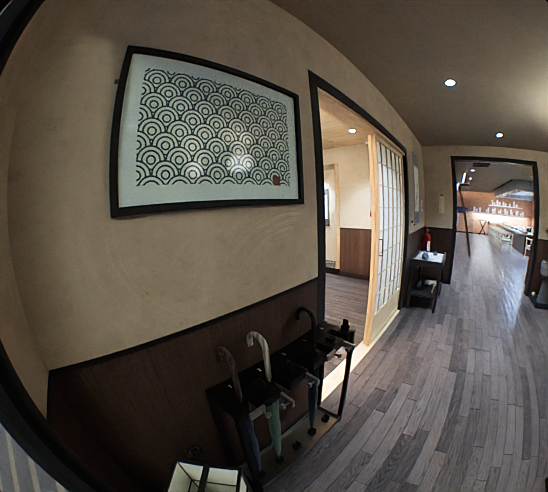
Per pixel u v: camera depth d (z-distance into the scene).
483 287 2.926
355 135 3.106
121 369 0.481
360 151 3.601
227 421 0.774
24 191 0.270
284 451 0.960
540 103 0.683
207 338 0.691
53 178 0.326
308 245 1.025
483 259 4.652
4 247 0.224
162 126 0.501
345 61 1.176
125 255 0.491
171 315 0.597
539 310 1.680
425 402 1.168
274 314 0.911
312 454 0.949
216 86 0.589
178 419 0.610
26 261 0.293
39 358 0.287
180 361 0.622
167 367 0.589
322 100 1.107
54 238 0.349
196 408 0.665
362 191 3.741
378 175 1.712
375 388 1.442
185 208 0.579
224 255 0.714
